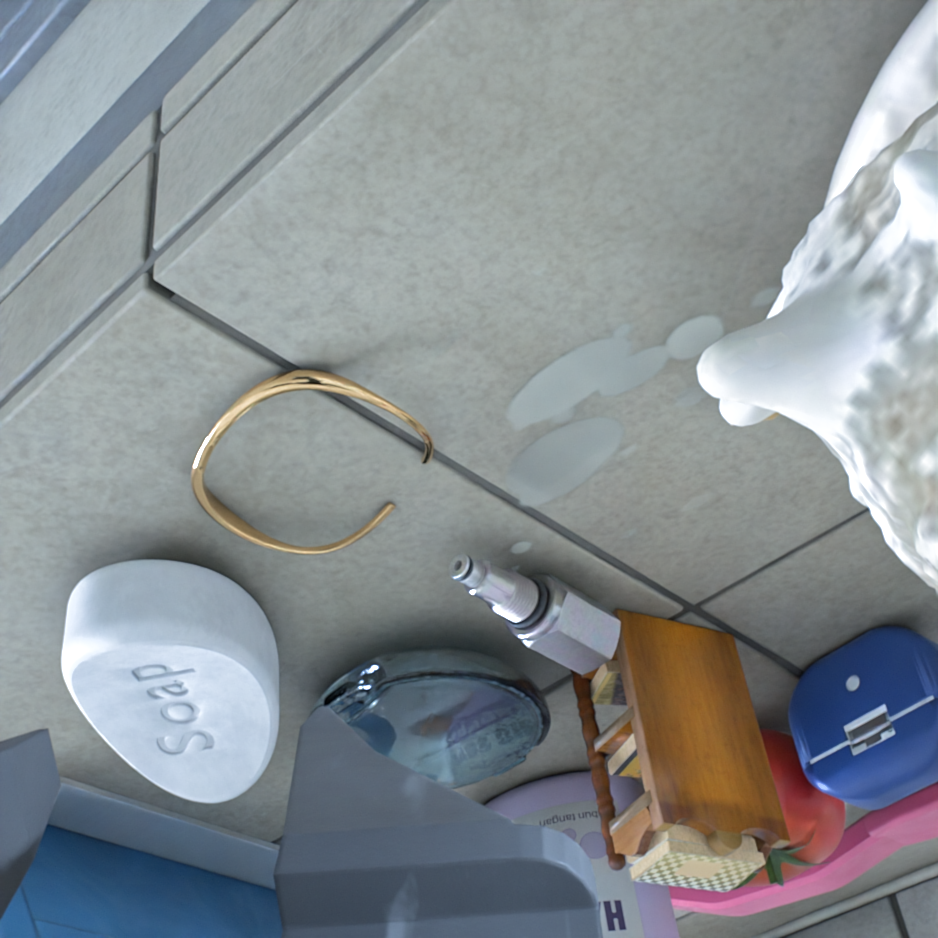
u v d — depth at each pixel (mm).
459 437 329
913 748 388
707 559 380
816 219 244
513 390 318
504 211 276
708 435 338
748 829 363
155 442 319
